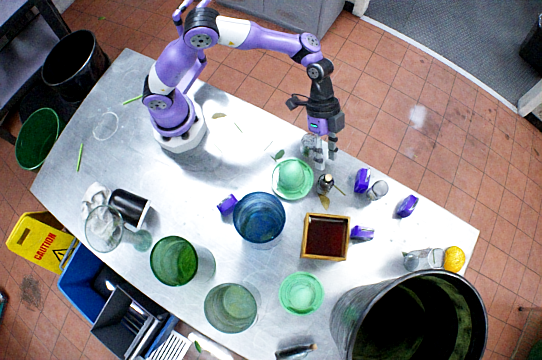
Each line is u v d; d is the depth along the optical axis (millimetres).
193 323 738
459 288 461
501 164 1801
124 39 2026
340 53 1991
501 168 1793
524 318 1504
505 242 1653
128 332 1202
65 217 802
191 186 838
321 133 649
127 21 2082
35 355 1370
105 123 888
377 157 1790
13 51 1237
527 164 1808
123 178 840
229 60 1958
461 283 441
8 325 1406
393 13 2130
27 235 1087
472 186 1753
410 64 1988
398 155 1797
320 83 601
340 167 859
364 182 780
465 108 1908
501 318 1515
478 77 1994
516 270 1600
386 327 737
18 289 1494
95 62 919
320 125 638
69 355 1404
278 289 769
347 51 1997
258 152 867
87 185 832
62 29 1127
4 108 1129
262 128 887
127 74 939
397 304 752
